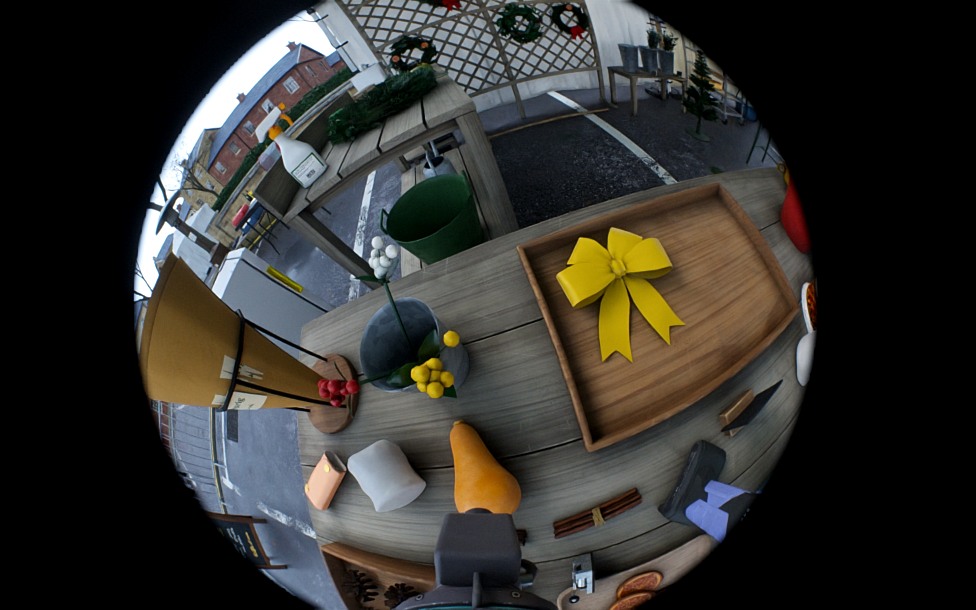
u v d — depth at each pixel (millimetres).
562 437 237
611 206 334
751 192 234
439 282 381
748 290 197
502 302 331
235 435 1560
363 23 840
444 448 274
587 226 304
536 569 72
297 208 460
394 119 466
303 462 328
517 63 1438
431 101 444
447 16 964
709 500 90
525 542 185
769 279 181
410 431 297
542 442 242
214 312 161
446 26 1057
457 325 339
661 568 101
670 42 674
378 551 224
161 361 79
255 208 1805
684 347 218
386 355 279
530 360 287
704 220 260
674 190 304
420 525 234
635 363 236
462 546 62
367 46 1061
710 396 186
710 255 240
